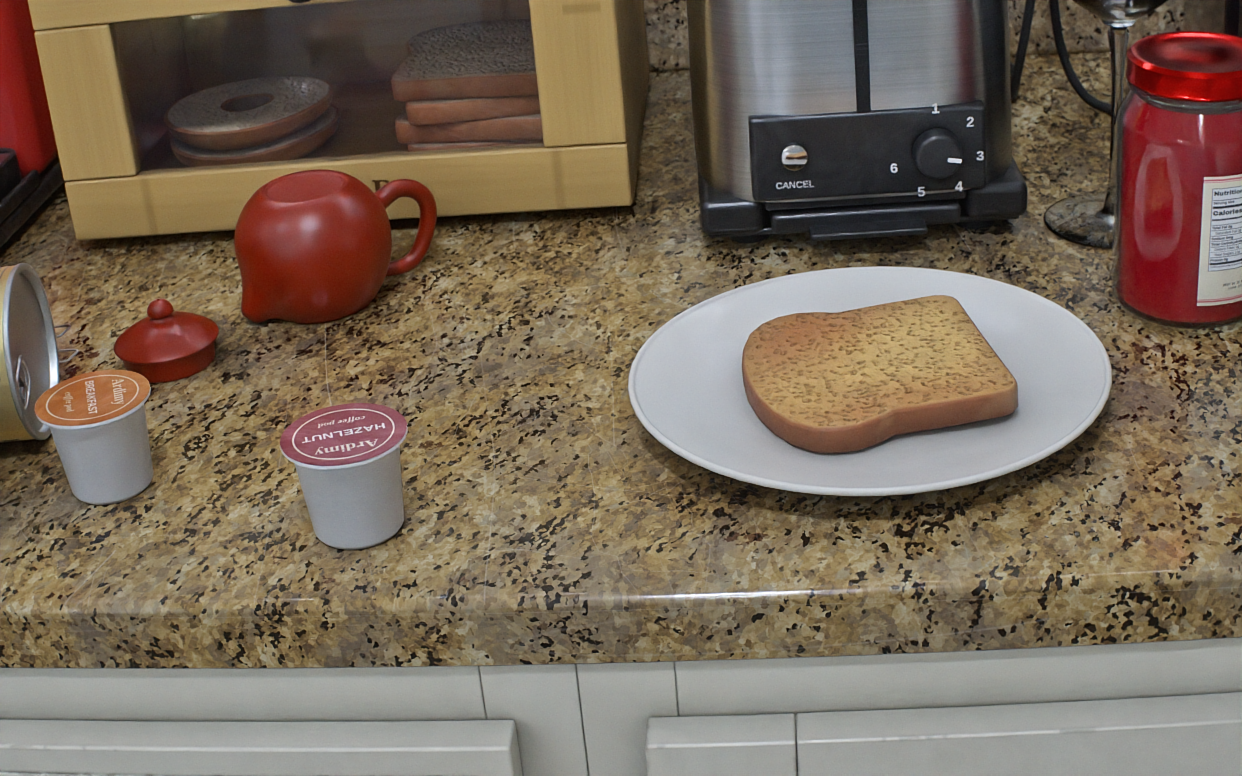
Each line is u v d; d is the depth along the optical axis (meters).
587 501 0.756
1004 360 0.818
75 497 0.792
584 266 0.966
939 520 0.721
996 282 0.866
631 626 0.698
